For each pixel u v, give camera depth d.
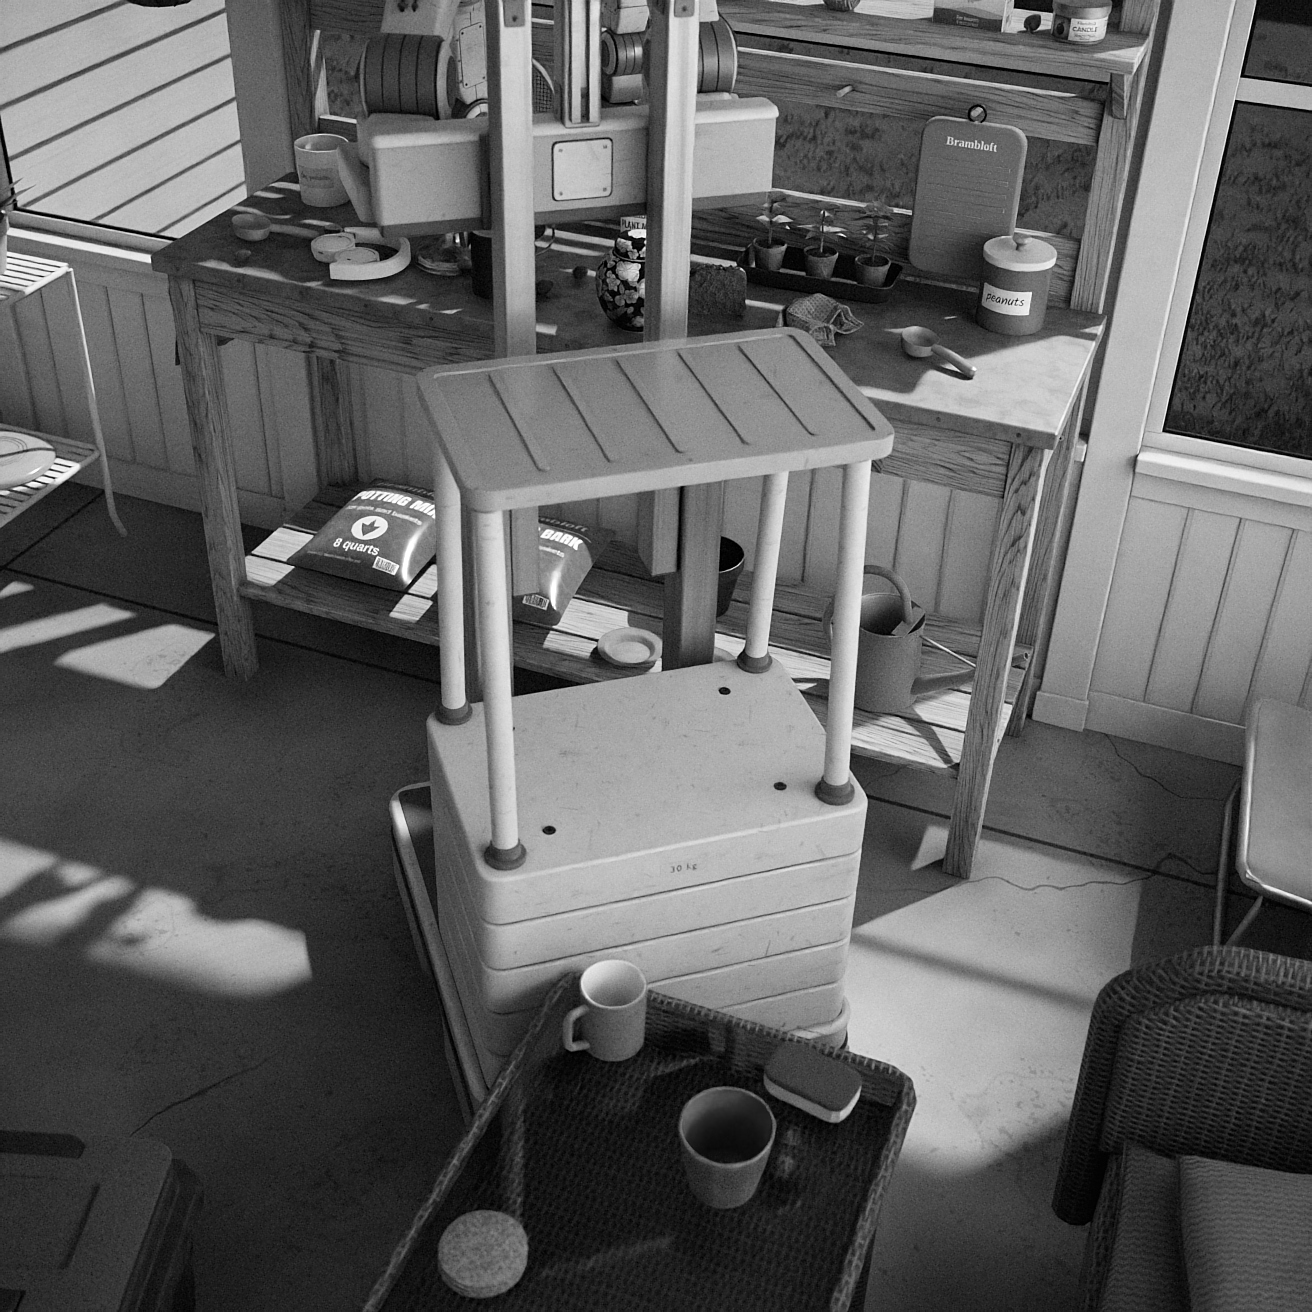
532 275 2.095
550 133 2.077
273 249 2.950
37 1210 1.818
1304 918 2.961
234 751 3.244
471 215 2.107
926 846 3.083
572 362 2.076
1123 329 2.916
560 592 3.195
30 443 3.648
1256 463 2.991
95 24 3.994
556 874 2.107
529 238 2.067
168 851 3.012
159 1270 1.828
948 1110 2.594
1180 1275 1.933
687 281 2.166
